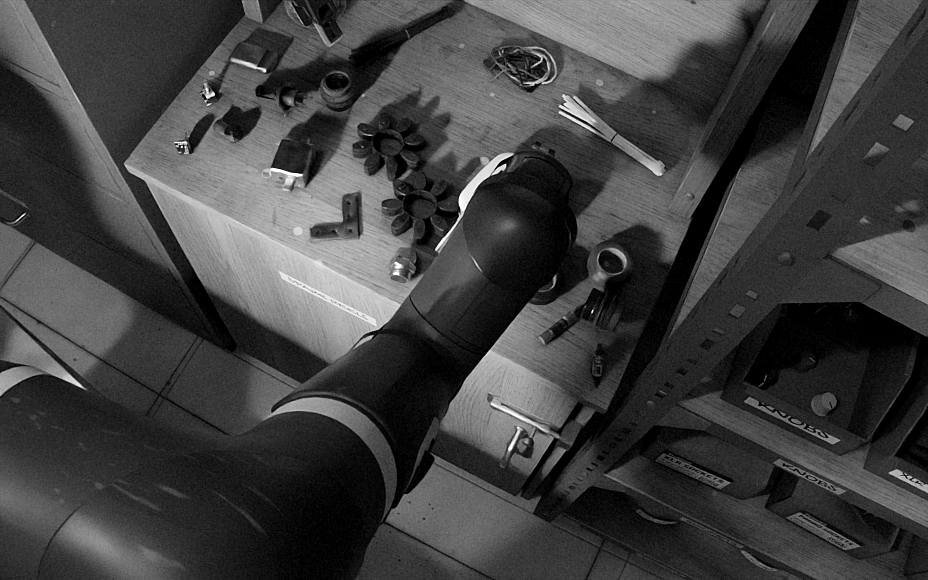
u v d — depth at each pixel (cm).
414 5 120.1
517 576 169.2
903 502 86.5
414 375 56.8
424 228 103.0
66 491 31.1
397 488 47.3
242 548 31.0
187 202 107.2
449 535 171.8
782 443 88.5
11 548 30.7
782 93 107.7
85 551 30.0
